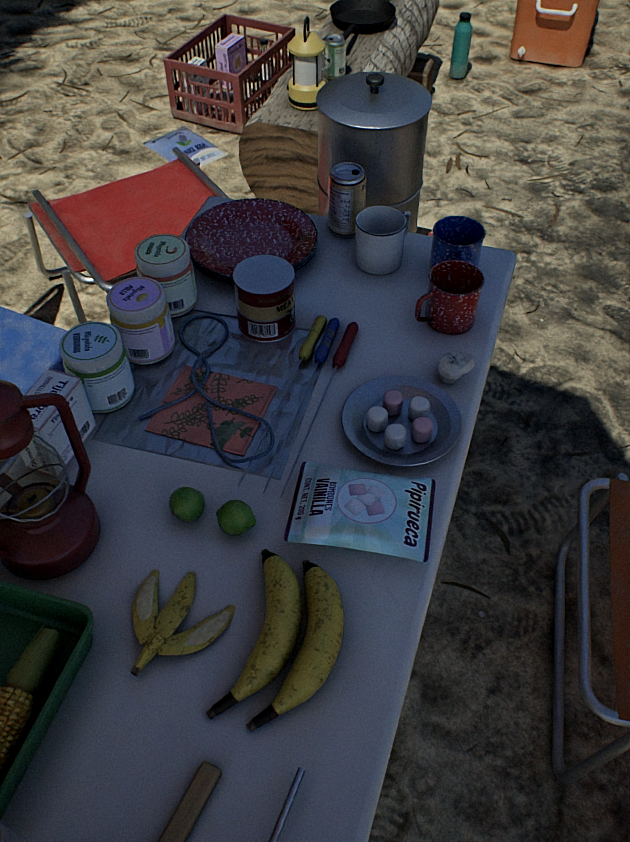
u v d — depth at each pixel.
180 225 2.086
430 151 2.978
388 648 0.909
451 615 1.725
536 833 1.436
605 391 2.159
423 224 2.670
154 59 3.499
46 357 1.827
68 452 1.081
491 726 1.567
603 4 3.867
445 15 3.795
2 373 1.803
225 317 1.286
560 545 1.792
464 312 1.219
